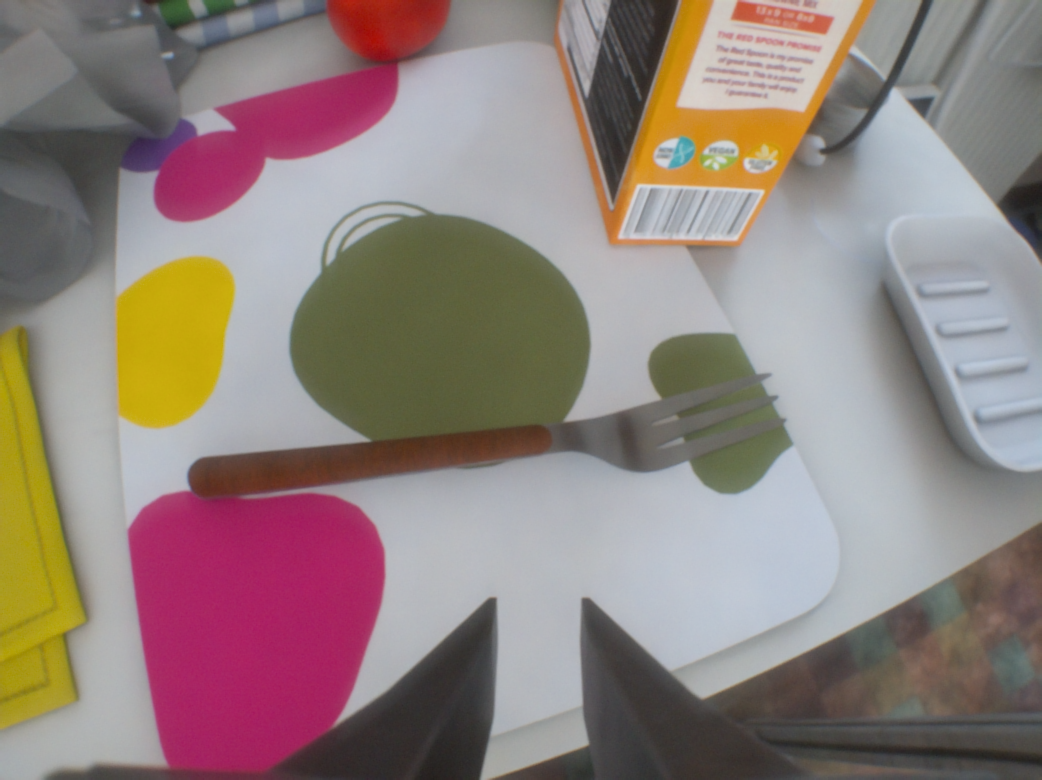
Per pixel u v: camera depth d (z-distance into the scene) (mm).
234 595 199
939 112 848
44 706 178
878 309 265
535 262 262
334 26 298
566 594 204
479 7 355
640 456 224
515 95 310
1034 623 1057
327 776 64
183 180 280
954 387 221
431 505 216
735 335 250
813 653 1039
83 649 190
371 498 216
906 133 324
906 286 242
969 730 433
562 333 248
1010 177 1199
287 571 203
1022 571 1105
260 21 334
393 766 67
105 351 242
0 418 221
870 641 1047
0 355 227
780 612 202
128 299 249
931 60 808
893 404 244
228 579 201
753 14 172
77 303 253
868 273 274
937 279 268
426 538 211
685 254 268
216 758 175
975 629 1054
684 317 253
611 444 223
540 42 340
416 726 75
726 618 201
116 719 181
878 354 255
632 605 203
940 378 230
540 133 298
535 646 196
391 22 285
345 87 311
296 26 345
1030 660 1025
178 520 209
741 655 200
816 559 211
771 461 227
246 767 174
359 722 75
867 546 217
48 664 185
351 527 211
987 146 1057
